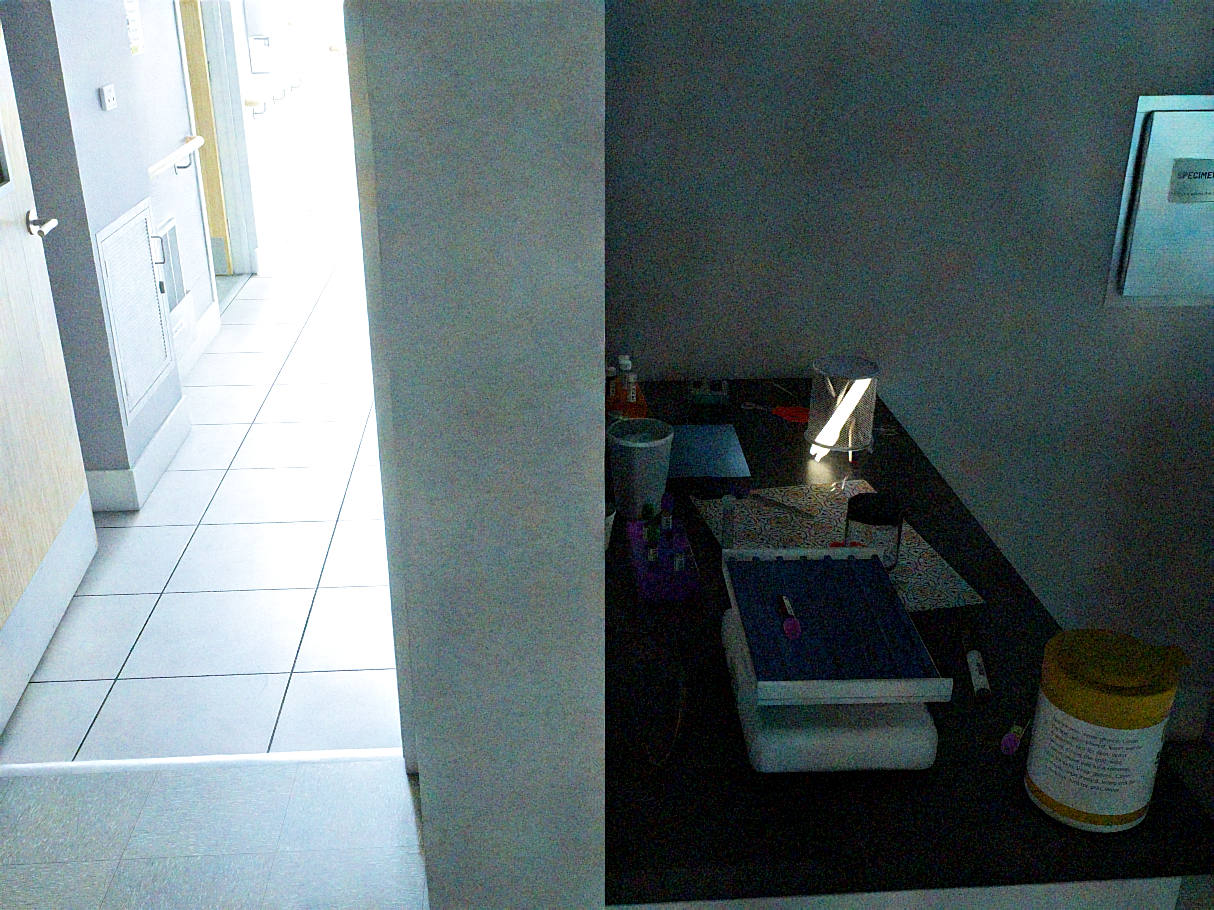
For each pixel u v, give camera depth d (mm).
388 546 2452
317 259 6882
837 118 2187
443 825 957
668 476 1911
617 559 1666
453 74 734
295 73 7529
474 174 759
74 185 3494
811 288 2310
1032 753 1192
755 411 2181
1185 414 2471
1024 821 1175
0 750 2751
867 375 1910
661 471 1756
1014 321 2365
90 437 3800
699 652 1451
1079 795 1147
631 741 1291
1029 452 2481
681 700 1156
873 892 1144
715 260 2276
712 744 1286
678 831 1162
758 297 2310
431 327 796
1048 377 2417
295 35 7445
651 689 1380
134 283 3951
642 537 1647
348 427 4547
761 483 1896
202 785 2638
